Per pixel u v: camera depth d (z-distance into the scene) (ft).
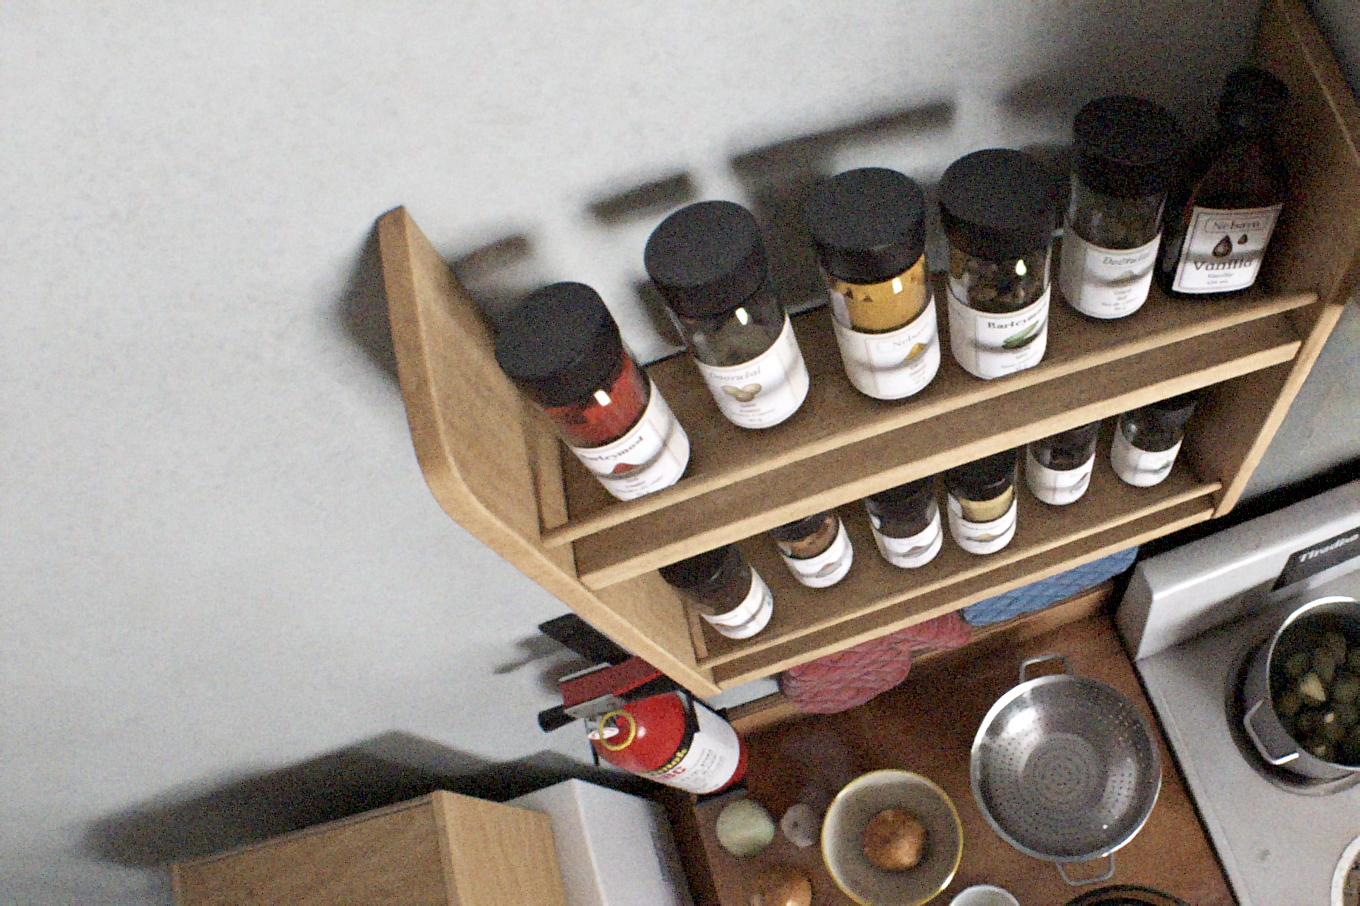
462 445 0.855
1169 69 1.126
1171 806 3.157
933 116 1.064
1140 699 3.335
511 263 0.981
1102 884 3.029
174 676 1.348
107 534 0.940
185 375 0.823
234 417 0.932
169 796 1.801
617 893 2.551
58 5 0.376
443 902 1.835
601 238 1.017
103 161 0.532
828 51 0.911
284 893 1.788
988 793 3.007
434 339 0.840
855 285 1.001
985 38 0.976
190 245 0.687
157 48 0.486
